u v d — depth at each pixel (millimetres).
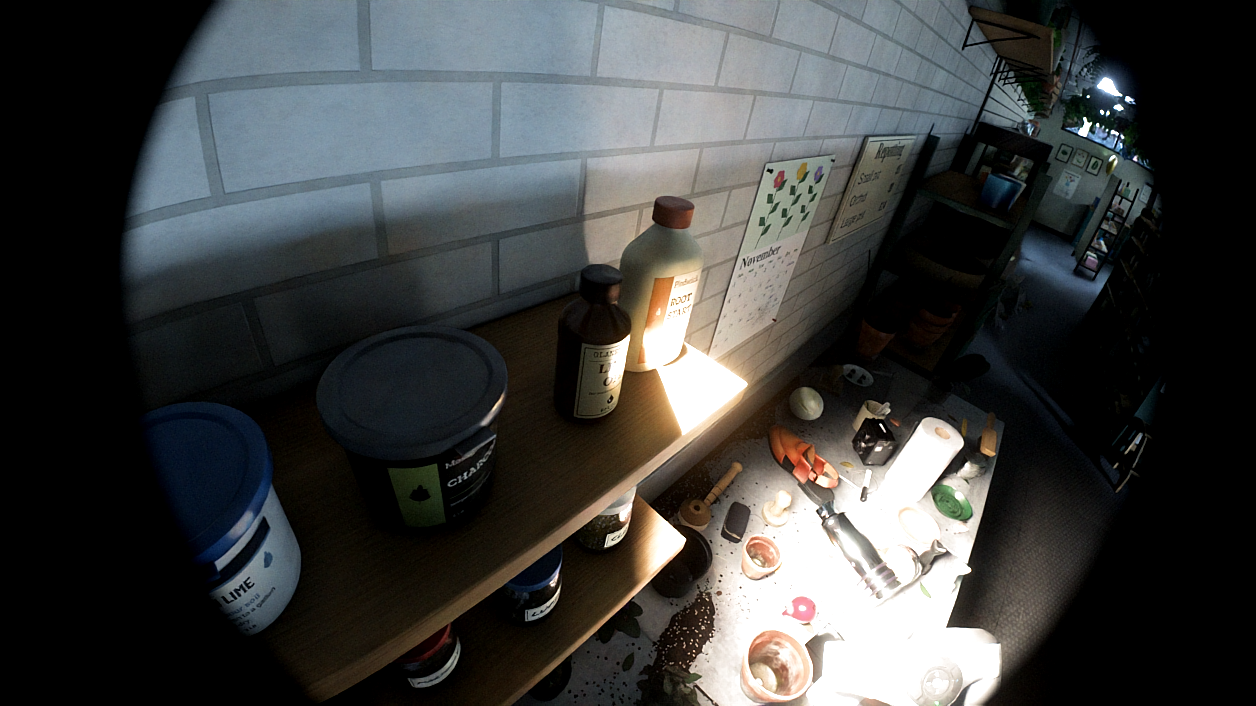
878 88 1026
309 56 269
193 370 296
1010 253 1538
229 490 187
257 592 197
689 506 1088
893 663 493
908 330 2003
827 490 1239
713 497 1172
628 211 584
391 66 311
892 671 485
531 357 457
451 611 257
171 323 272
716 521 1136
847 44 809
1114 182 6420
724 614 936
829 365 1809
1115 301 4505
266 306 321
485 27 347
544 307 536
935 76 1353
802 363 1678
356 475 265
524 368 441
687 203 405
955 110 1817
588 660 819
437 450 239
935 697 434
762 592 990
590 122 472
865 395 1678
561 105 436
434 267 418
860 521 1193
